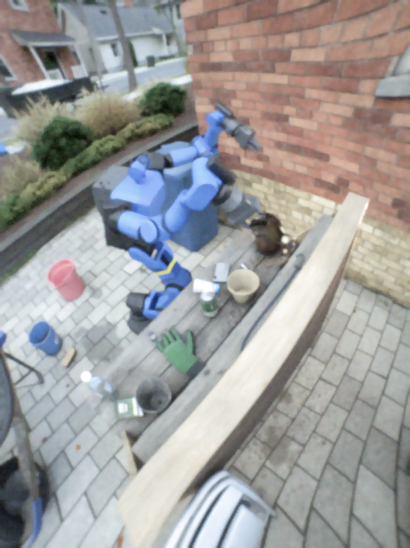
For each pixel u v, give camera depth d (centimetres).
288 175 202.3
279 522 118.5
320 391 164.1
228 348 75.2
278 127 178.2
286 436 146.8
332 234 84.5
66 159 406.0
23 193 349.8
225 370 70.7
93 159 399.3
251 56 149.9
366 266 203.8
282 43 133.7
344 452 134.5
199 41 163.2
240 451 144.0
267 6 127.5
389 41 109.0
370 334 186.0
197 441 48.0
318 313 108.4
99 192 114.3
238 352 74.0
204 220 253.7
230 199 76.5
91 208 359.2
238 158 223.4
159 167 127.1
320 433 144.4
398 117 122.0
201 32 158.0
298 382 171.6
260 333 64.2
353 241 108.9
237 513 78.0
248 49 148.2
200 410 52.8
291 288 72.1
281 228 88.9
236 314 111.6
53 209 309.3
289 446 141.9
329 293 114.4
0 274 276.7
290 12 123.5
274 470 133.4
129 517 39.9
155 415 85.5
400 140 128.4
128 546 120.2
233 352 74.2
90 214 346.4
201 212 244.1
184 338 106.6
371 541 114.3
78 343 211.1
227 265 128.5
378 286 206.3
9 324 231.2
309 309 66.9
